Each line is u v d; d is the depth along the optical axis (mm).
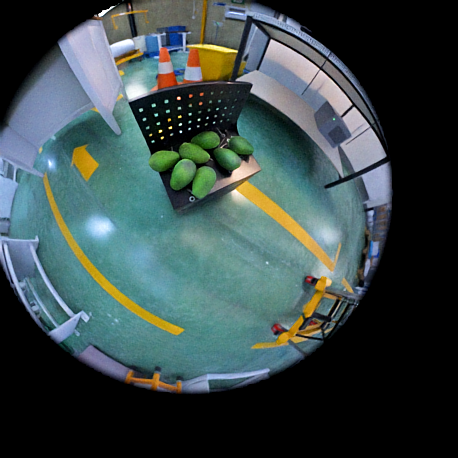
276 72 755
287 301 413
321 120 489
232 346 313
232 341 335
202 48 472
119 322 363
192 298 458
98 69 279
